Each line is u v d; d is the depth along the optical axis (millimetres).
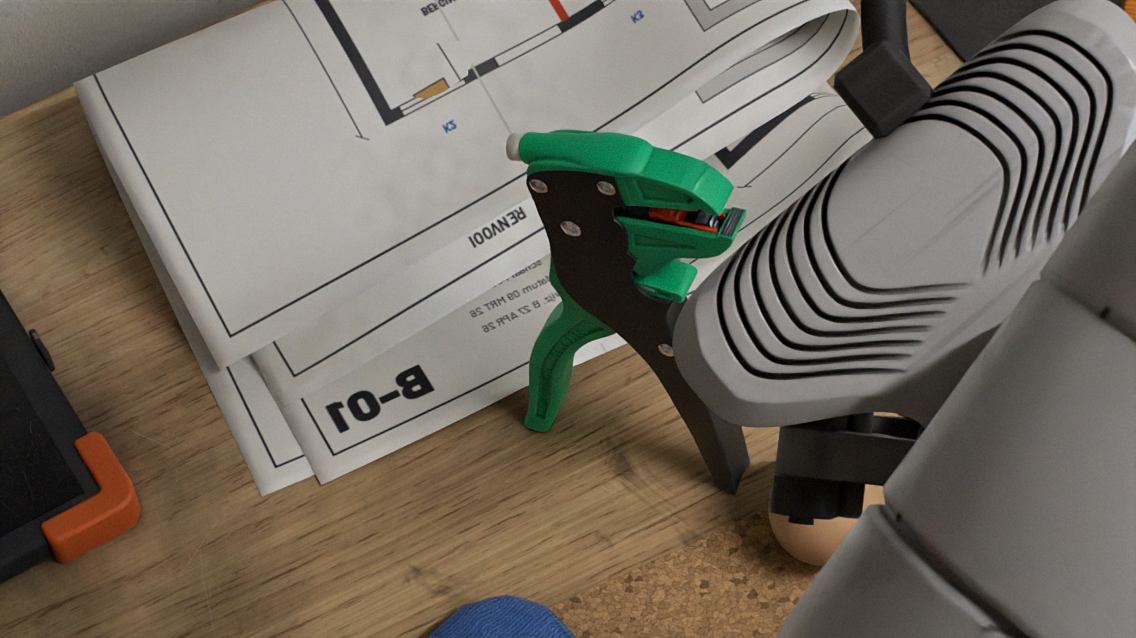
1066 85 393
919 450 241
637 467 993
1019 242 395
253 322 1030
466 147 1043
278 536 984
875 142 402
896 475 243
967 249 396
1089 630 213
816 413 402
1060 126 395
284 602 966
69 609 970
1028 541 219
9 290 1070
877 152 400
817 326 399
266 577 973
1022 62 396
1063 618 215
